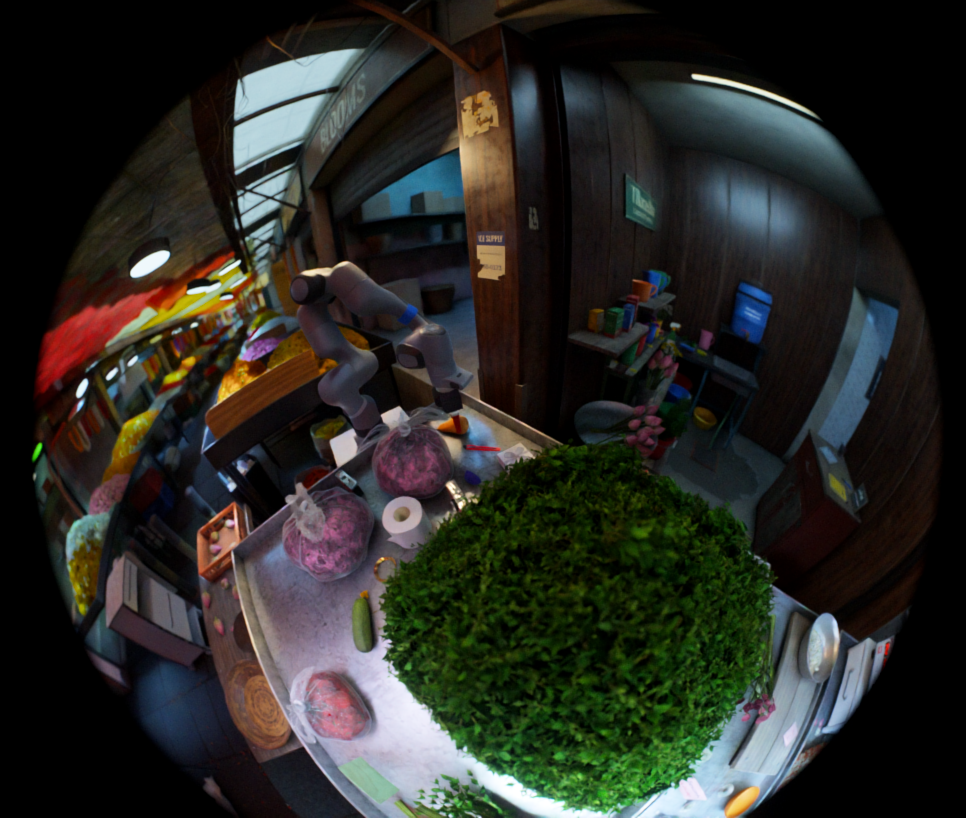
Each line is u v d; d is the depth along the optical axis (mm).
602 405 1479
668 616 253
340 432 2128
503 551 404
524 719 218
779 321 1252
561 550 401
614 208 859
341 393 736
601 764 142
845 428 900
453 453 900
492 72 233
